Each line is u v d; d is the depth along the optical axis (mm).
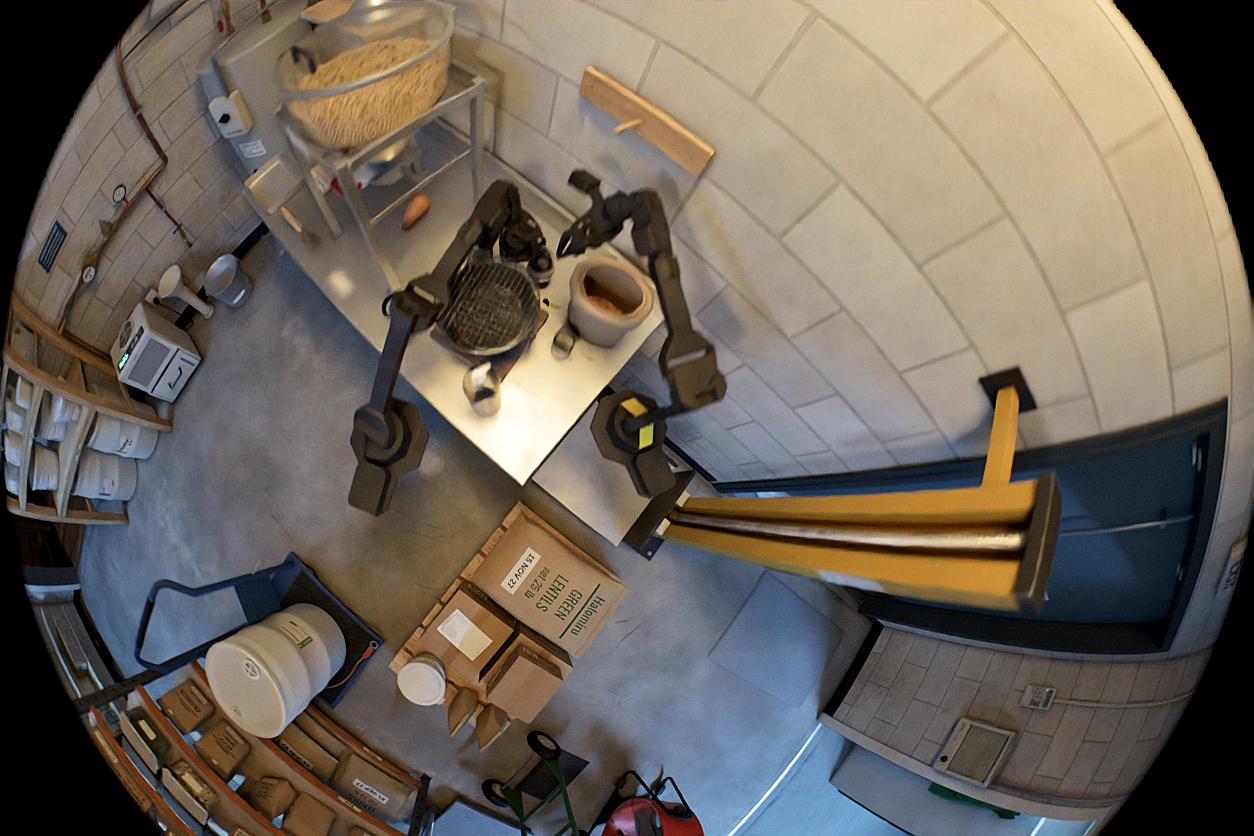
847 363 850
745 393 1237
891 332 698
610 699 1717
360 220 634
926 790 1278
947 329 594
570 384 1062
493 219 707
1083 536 664
